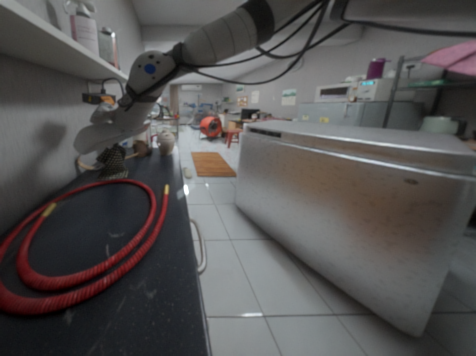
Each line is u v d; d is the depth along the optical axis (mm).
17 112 255
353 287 549
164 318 126
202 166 1774
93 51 353
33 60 269
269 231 821
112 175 379
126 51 907
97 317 127
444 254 403
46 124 313
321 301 563
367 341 467
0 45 202
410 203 430
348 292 562
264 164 813
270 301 565
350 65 1514
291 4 137
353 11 161
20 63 262
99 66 315
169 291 145
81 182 354
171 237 204
